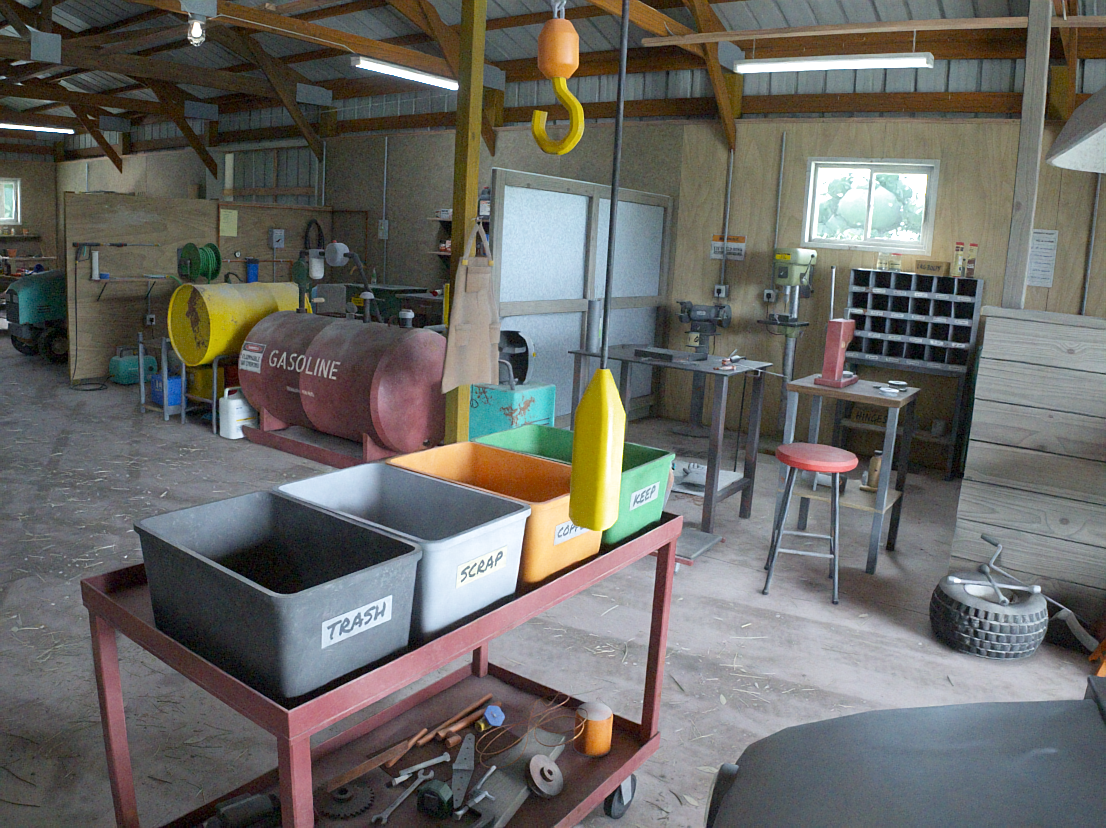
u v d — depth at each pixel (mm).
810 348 6293
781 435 6267
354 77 8866
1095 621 3151
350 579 1120
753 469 4491
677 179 6755
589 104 7322
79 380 7169
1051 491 3288
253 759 2195
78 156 13047
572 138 1068
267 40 8353
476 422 4634
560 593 1548
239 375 5423
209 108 10433
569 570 1623
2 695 2346
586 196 5831
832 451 3527
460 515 1564
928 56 4443
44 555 3425
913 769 1100
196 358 5664
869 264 5950
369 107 8971
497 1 6660
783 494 4009
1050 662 2946
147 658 2673
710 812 1185
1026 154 3250
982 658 2981
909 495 5134
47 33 6580
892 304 5703
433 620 1313
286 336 5233
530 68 7636
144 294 7550
